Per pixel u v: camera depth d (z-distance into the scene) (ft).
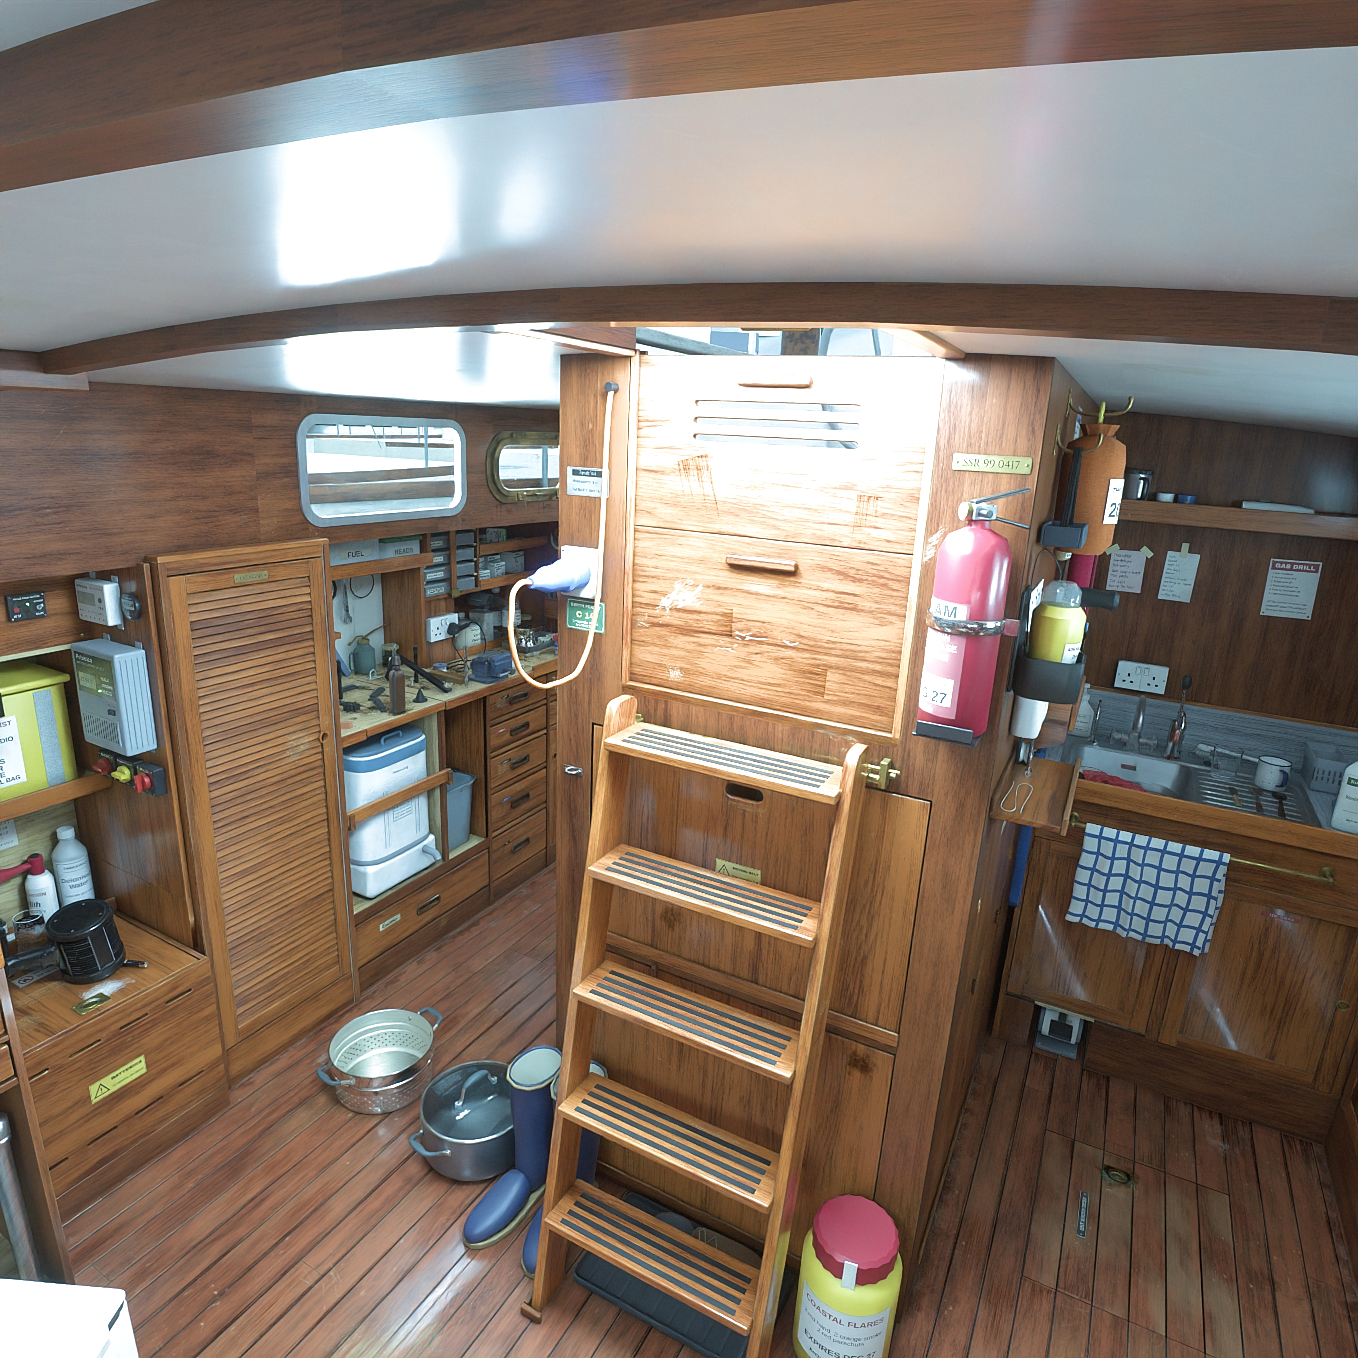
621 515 5.476
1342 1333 5.824
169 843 6.967
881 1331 5.263
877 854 5.150
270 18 0.895
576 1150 5.881
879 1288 5.191
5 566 5.547
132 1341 4.308
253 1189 6.632
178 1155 6.895
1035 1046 8.702
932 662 4.377
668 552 5.417
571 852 6.312
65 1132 6.177
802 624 5.094
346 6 0.846
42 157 1.224
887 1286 5.218
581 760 6.074
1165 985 7.874
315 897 8.223
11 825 7.175
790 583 5.073
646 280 2.778
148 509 6.325
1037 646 4.581
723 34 0.707
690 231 2.031
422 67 0.837
